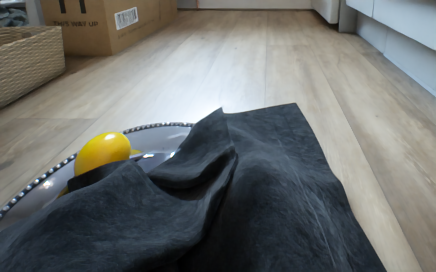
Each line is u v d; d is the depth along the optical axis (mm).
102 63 786
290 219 258
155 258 231
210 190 311
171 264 242
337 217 301
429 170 386
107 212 258
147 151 414
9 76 550
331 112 535
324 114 527
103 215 253
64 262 205
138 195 295
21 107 544
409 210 322
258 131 465
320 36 1102
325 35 1119
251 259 241
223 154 340
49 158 403
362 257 265
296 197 287
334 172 380
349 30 1168
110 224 250
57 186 336
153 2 1154
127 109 539
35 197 316
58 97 586
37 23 879
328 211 300
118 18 885
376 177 372
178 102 568
